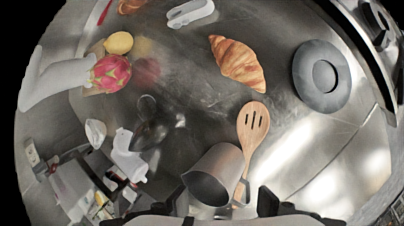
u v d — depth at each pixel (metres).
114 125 0.323
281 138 0.258
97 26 0.180
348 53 0.148
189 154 0.311
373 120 0.185
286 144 0.261
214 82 0.236
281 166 0.284
